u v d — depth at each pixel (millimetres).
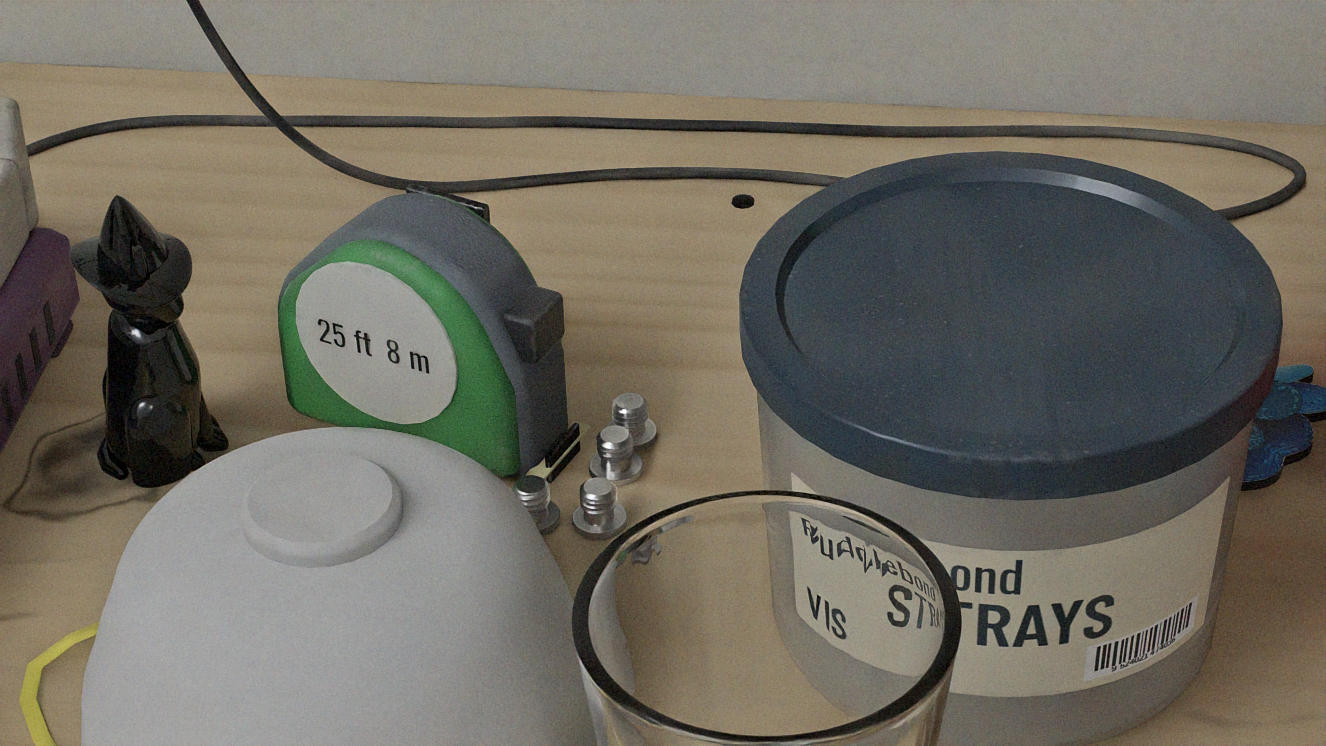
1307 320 796
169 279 719
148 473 744
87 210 856
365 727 619
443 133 886
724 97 899
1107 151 868
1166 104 888
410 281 717
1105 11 872
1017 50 884
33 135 891
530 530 658
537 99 900
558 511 733
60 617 709
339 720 617
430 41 910
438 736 625
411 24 907
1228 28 870
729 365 786
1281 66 875
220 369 790
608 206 851
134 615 637
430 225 723
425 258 718
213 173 871
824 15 885
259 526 635
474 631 629
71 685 689
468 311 718
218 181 867
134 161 877
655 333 799
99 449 756
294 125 890
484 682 630
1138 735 666
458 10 902
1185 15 869
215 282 824
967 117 885
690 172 860
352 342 737
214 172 871
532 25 901
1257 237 829
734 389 777
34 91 912
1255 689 678
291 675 616
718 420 766
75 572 723
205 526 646
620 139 880
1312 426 758
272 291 820
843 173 862
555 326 728
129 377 733
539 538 662
